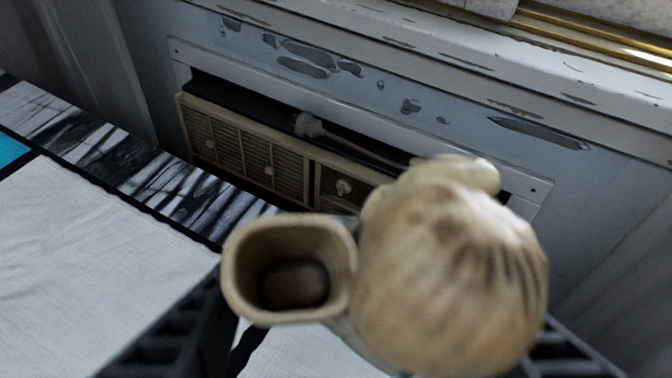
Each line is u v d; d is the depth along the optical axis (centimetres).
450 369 5.6
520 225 6.6
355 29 61.7
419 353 5.6
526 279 5.5
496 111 64.1
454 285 5.3
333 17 62.1
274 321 8.5
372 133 77.0
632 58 53.9
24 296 35.1
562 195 68.3
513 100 59.7
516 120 63.5
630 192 62.5
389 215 6.1
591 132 57.4
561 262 77.5
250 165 89.7
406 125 73.4
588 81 51.5
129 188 42.9
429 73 63.2
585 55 54.7
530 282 5.5
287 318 8.6
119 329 33.8
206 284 10.6
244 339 33.8
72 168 44.0
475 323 5.3
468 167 9.1
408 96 69.8
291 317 8.6
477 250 5.4
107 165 44.6
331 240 9.9
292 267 12.5
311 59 74.4
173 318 9.3
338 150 77.6
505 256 5.5
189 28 84.0
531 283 5.5
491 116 65.1
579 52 55.0
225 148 90.9
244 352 33.1
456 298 5.3
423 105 69.6
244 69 82.0
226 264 8.7
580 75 52.1
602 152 60.5
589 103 52.8
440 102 67.7
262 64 80.9
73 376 31.4
